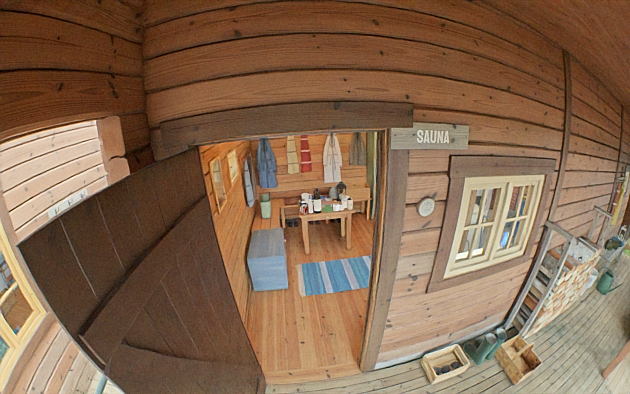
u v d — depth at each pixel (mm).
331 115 961
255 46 828
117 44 561
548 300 1393
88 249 372
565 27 427
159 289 630
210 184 1803
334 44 858
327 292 2816
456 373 1552
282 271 2814
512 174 1178
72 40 333
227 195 2322
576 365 1028
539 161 1169
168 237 689
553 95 1003
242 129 942
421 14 811
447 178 1158
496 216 1340
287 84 909
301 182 4527
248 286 2825
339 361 1928
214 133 932
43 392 657
